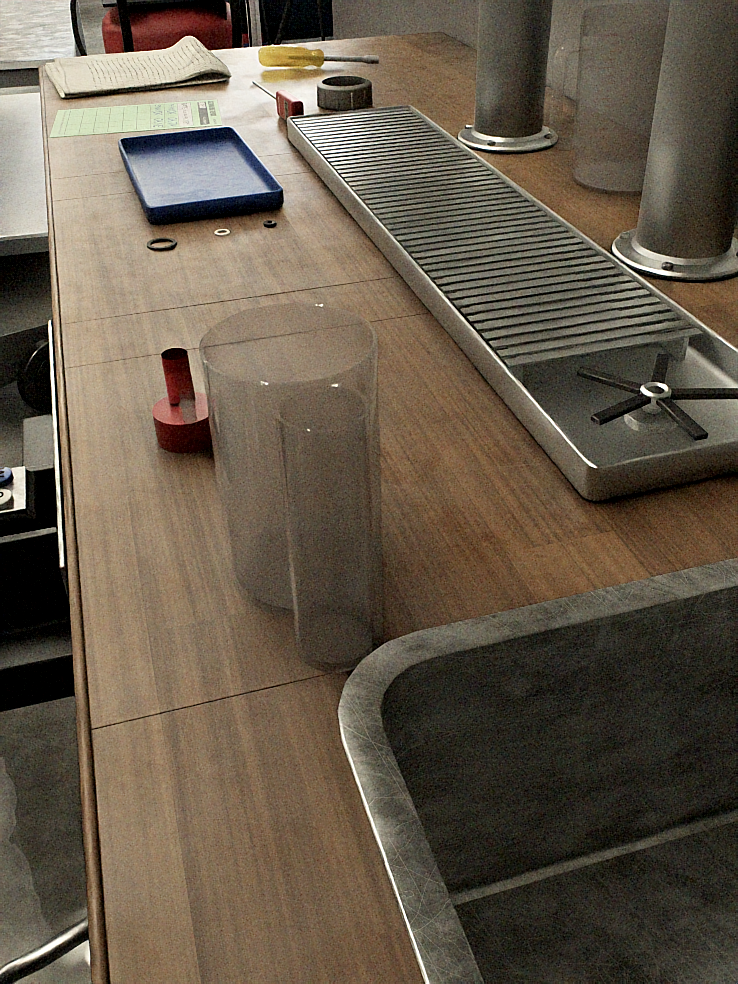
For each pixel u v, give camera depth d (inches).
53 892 52.20
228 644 16.92
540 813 20.31
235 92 50.04
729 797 22.30
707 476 20.53
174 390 22.03
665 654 18.40
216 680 16.23
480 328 24.89
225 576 18.43
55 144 42.87
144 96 49.76
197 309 28.34
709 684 19.42
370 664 16.35
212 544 19.24
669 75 27.24
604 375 22.71
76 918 50.94
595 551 18.80
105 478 21.23
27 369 89.37
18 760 59.55
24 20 117.62
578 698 18.39
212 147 41.54
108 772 14.72
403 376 24.73
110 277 30.43
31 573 20.20
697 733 20.33
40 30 111.91
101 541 19.40
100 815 14.09
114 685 16.19
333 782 14.48
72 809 56.53
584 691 18.32
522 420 22.46
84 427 23.02
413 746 17.66
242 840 13.70
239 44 90.33
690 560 18.51
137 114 46.75
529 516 19.77
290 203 35.77
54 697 22.24
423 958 12.16
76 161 40.70
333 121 41.83
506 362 23.38
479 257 28.95
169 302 28.78
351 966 12.17
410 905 12.75
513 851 20.87
